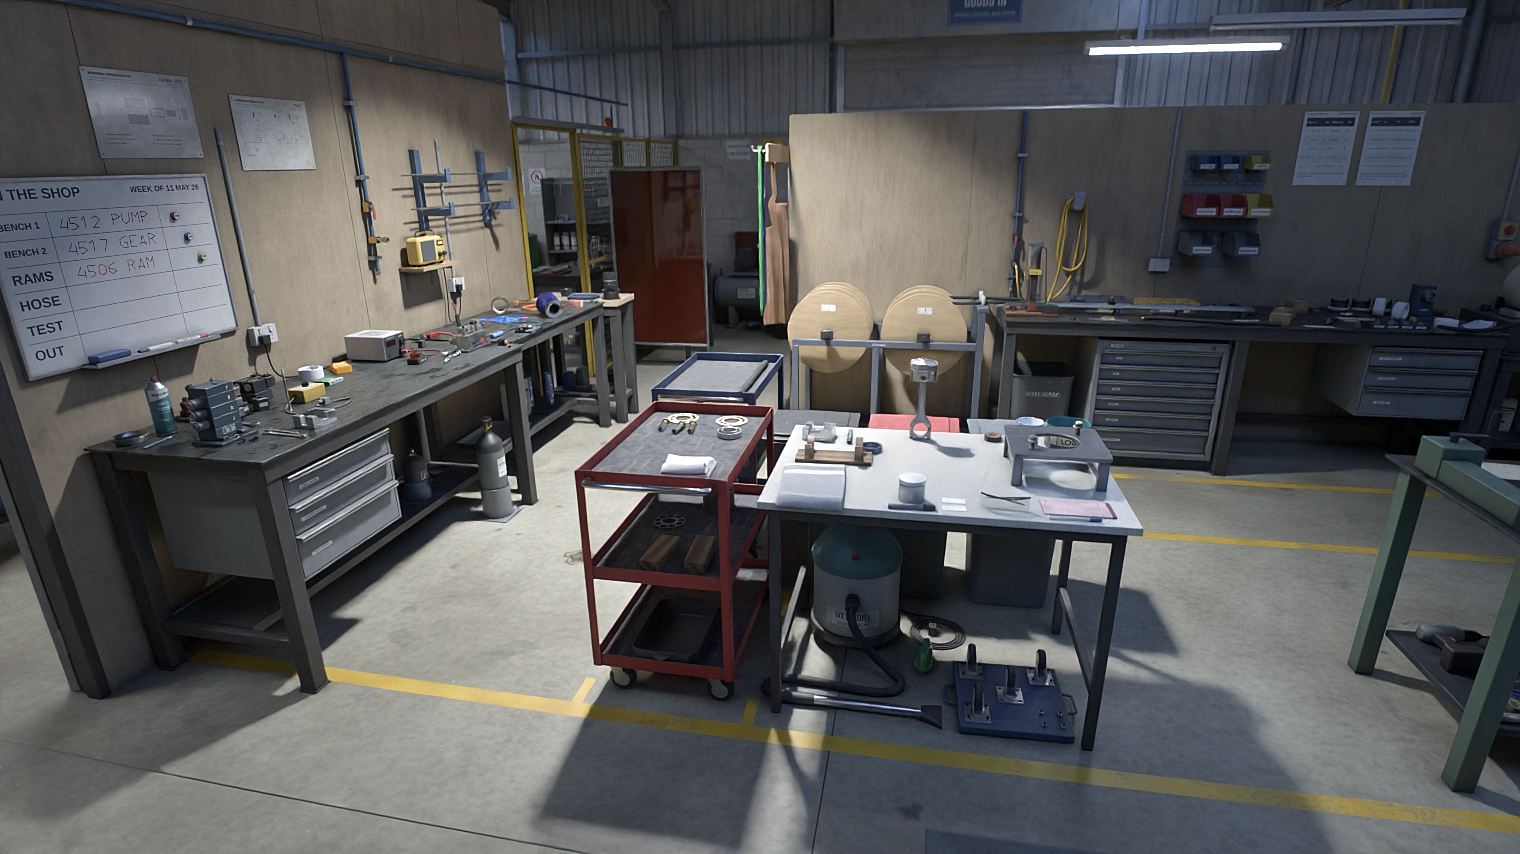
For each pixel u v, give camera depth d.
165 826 2.166
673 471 2.462
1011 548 3.124
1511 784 2.224
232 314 3.149
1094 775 2.315
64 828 2.154
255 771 2.373
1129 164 4.746
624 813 2.210
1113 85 7.701
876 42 7.943
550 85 8.910
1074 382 5.064
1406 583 3.325
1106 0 7.194
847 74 8.180
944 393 5.444
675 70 8.575
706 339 6.906
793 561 3.354
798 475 2.478
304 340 3.556
